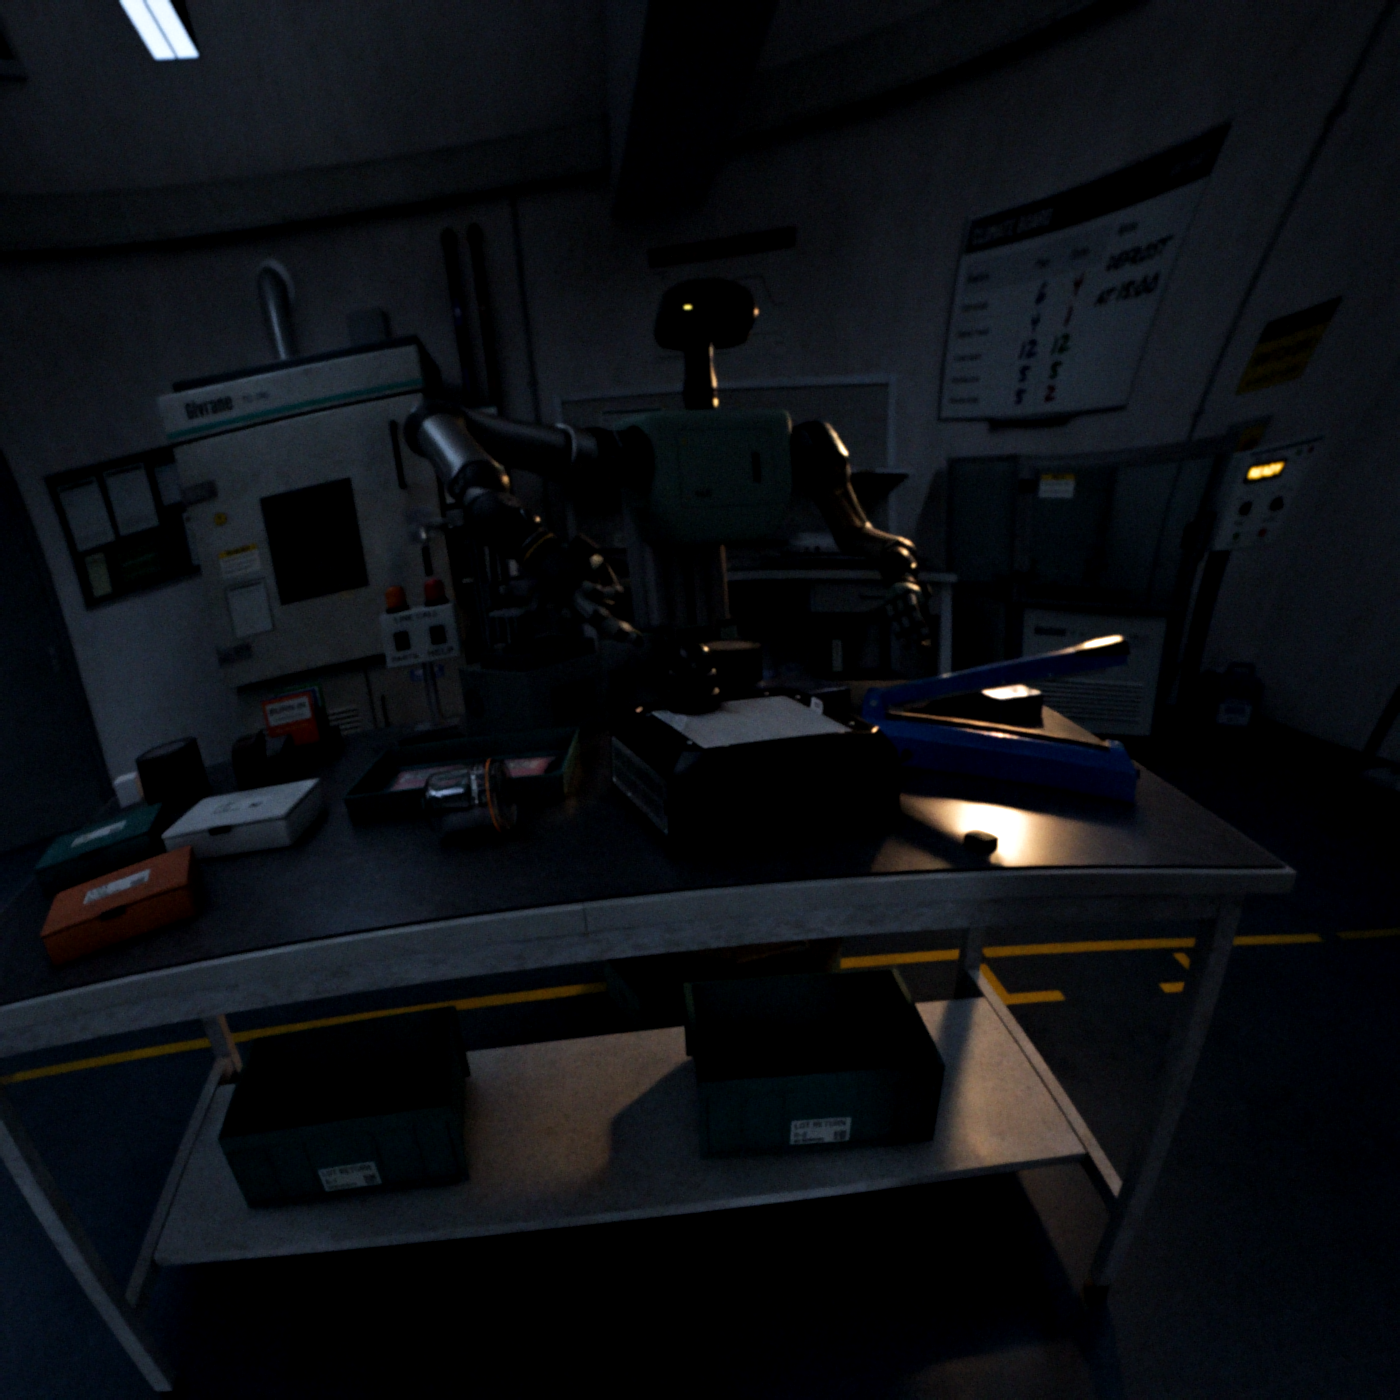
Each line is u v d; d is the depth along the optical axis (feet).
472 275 9.384
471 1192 5.086
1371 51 9.127
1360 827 9.686
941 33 8.508
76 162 8.799
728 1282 5.296
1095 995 7.090
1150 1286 4.795
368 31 8.350
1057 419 10.595
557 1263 5.557
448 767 4.175
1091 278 9.671
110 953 3.242
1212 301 9.957
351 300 9.474
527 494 11.455
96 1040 8.354
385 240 9.138
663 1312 5.186
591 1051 5.965
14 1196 6.638
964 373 10.197
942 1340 4.781
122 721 13.225
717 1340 4.993
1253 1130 5.628
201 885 3.612
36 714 12.866
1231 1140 5.588
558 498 11.523
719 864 3.121
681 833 3.144
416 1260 5.696
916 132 8.907
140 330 9.539
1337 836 9.506
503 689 4.283
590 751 4.287
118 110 8.616
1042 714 4.511
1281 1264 4.702
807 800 3.126
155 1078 7.660
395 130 8.661
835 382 10.180
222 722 13.507
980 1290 4.997
